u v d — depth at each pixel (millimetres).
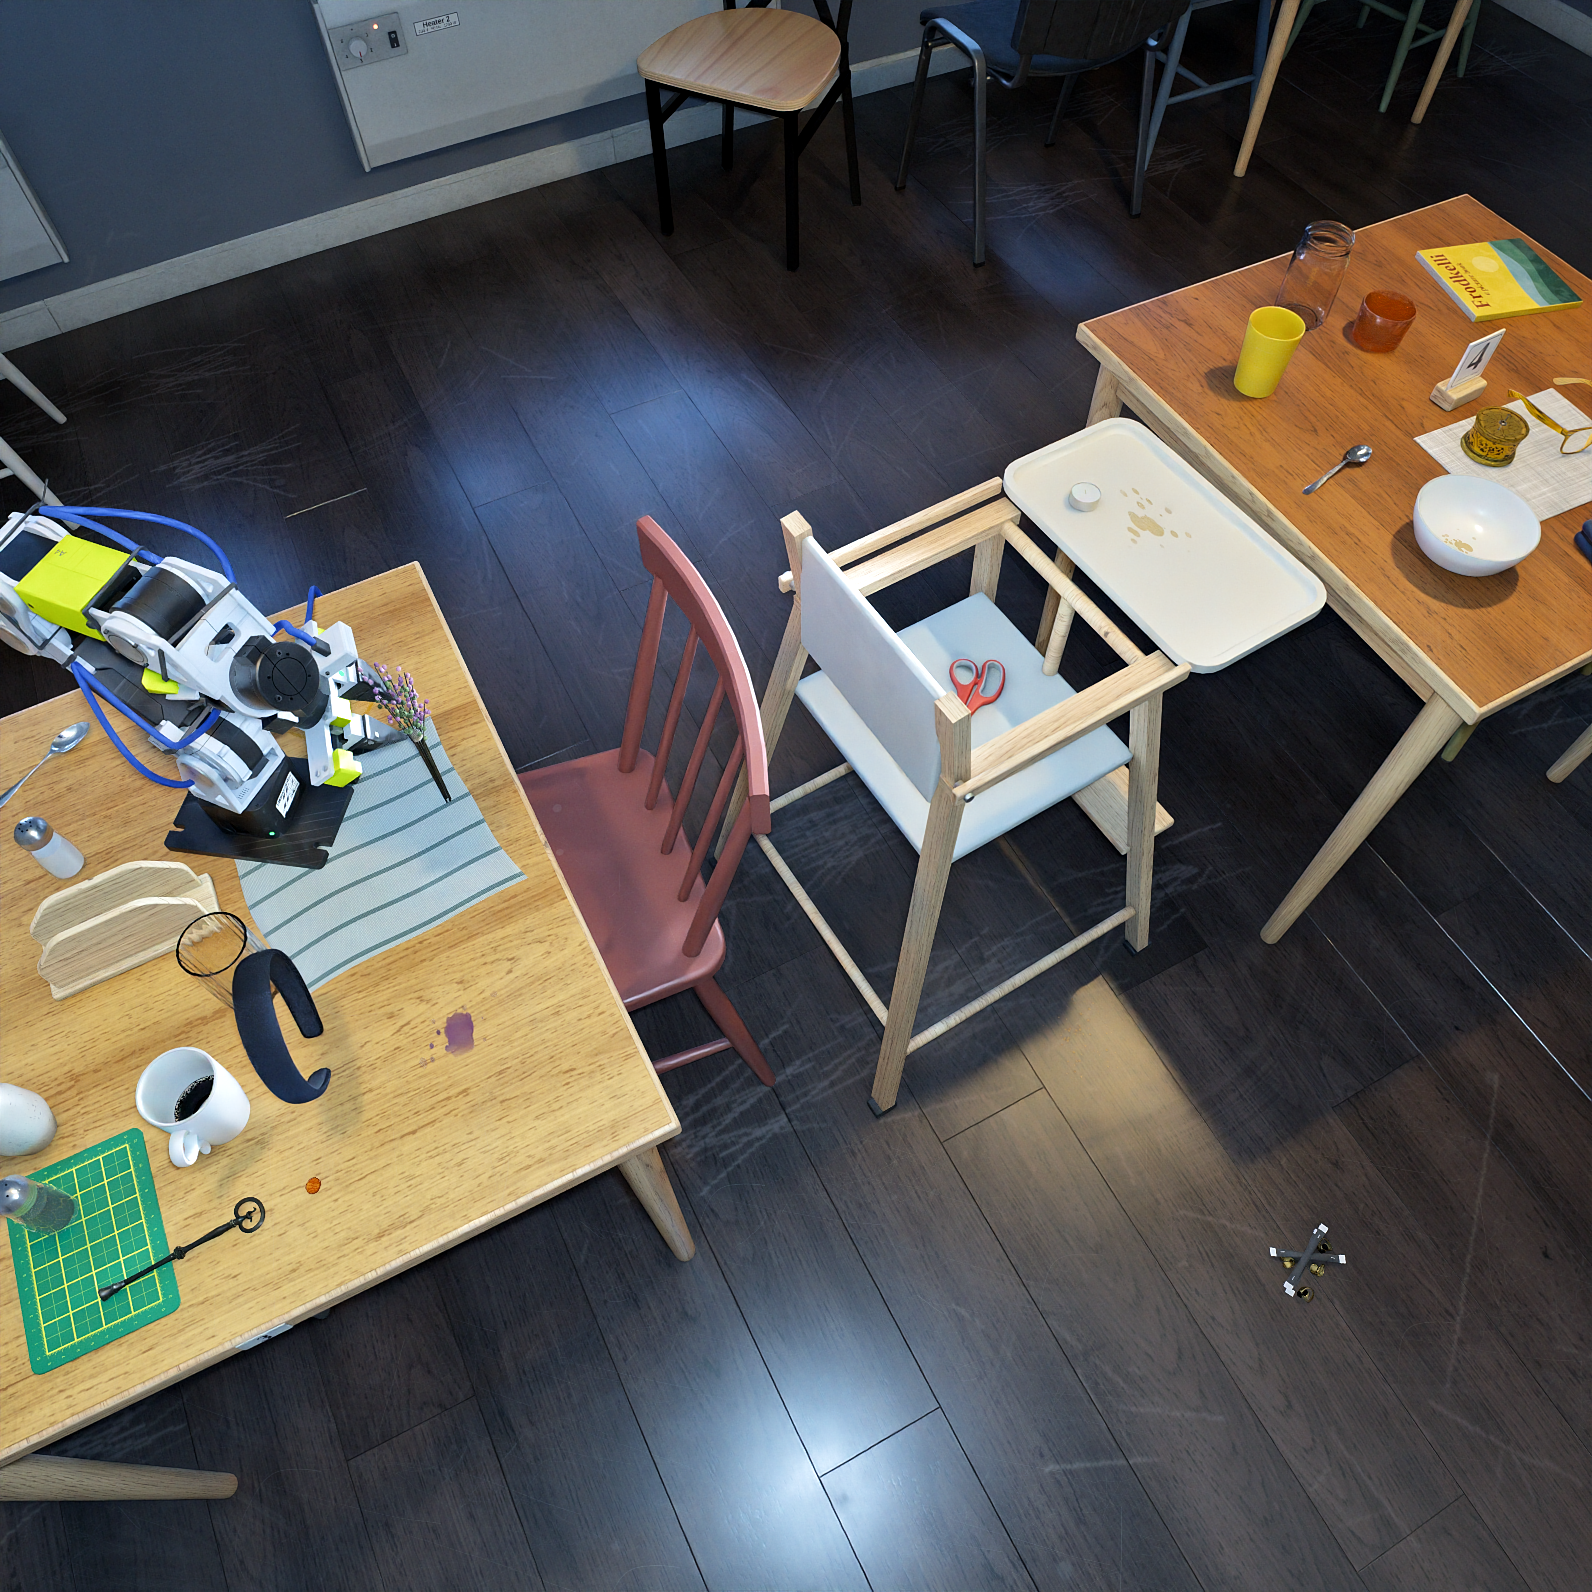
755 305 2877
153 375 2776
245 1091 1066
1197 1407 1566
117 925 1082
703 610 1231
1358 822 1589
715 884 1300
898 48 3377
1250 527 1432
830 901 1990
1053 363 2744
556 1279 1668
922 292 2898
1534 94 3448
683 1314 1642
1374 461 1496
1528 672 1308
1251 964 1917
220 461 2604
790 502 2503
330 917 1160
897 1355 1609
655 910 1479
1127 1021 1868
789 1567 1474
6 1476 1059
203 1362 947
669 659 2276
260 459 2605
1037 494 1481
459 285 2943
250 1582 1465
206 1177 1023
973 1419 1564
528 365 2764
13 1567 1470
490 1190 1016
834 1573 1470
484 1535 1495
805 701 1538
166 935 1129
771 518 2478
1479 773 2113
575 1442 1555
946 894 1995
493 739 1275
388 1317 1642
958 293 2895
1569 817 2060
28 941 1150
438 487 2544
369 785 1244
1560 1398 1558
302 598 2376
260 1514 1508
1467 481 1400
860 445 2597
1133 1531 1489
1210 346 1624
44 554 938
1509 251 1730
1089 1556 1475
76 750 1275
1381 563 1400
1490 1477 1510
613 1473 1534
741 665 1187
